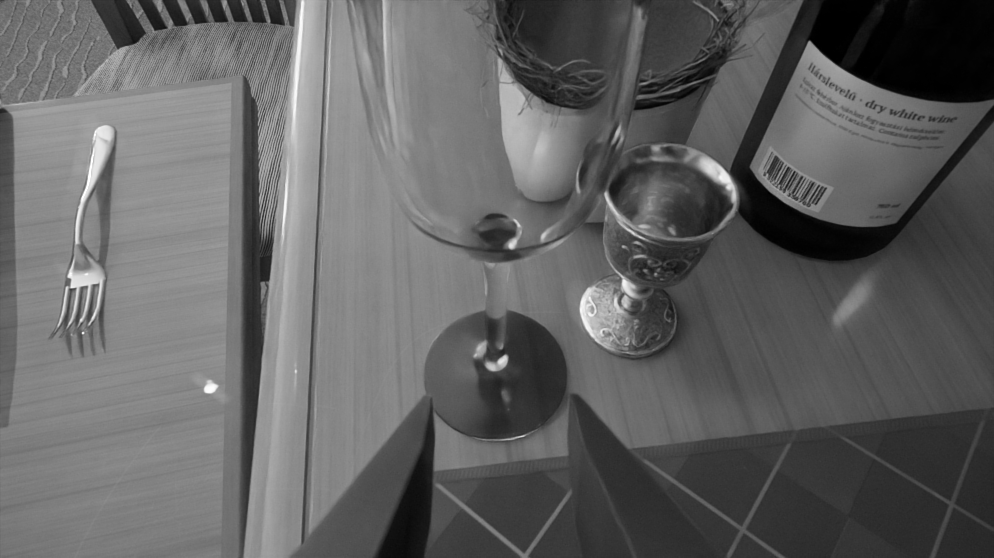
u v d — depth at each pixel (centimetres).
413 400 25.1
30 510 33.8
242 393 37.7
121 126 50.7
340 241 29.6
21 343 39.5
